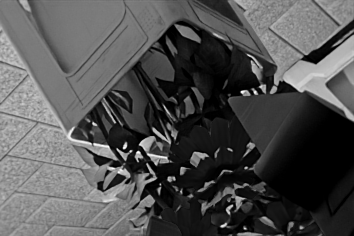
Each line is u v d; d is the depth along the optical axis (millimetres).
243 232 606
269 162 114
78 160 1377
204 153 549
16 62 1040
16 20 779
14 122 1165
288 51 1441
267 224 559
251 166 587
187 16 640
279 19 1321
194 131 541
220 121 542
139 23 654
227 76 611
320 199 109
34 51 749
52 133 1248
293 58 1478
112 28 674
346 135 106
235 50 635
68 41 745
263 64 808
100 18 715
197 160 533
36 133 1223
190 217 577
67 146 1312
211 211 575
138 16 656
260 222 555
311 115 109
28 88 1106
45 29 781
